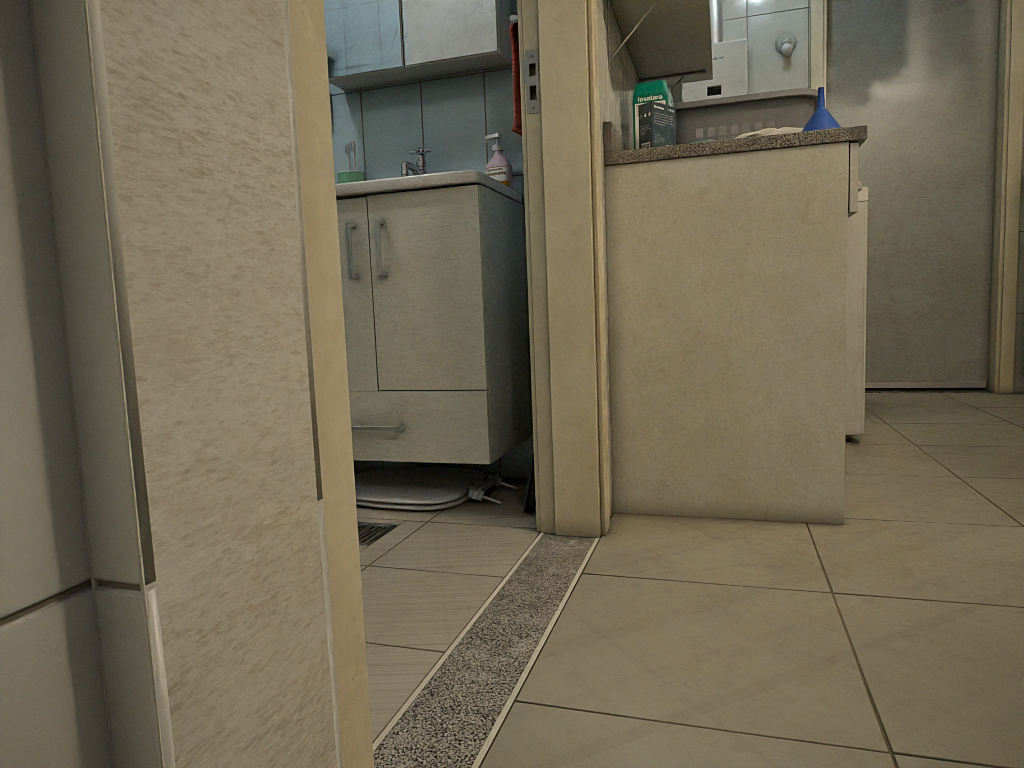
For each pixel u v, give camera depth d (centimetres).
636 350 164.5
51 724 28.3
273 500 37.8
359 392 176.7
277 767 37.9
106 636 30.3
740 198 153.6
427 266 167.0
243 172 35.5
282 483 38.6
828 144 147.1
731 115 203.0
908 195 355.2
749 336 156.5
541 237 150.2
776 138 149.6
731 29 361.9
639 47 202.5
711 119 204.9
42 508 28.0
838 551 138.8
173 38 31.0
